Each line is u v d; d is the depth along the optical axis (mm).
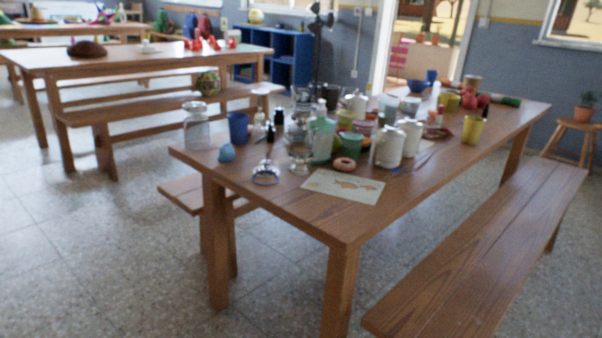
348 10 4377
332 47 4676
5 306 1530
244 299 1649
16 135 3192
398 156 1167
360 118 1560
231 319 1545
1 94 4275
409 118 1268
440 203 2558
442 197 2640
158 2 7078
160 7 7079
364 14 4253
